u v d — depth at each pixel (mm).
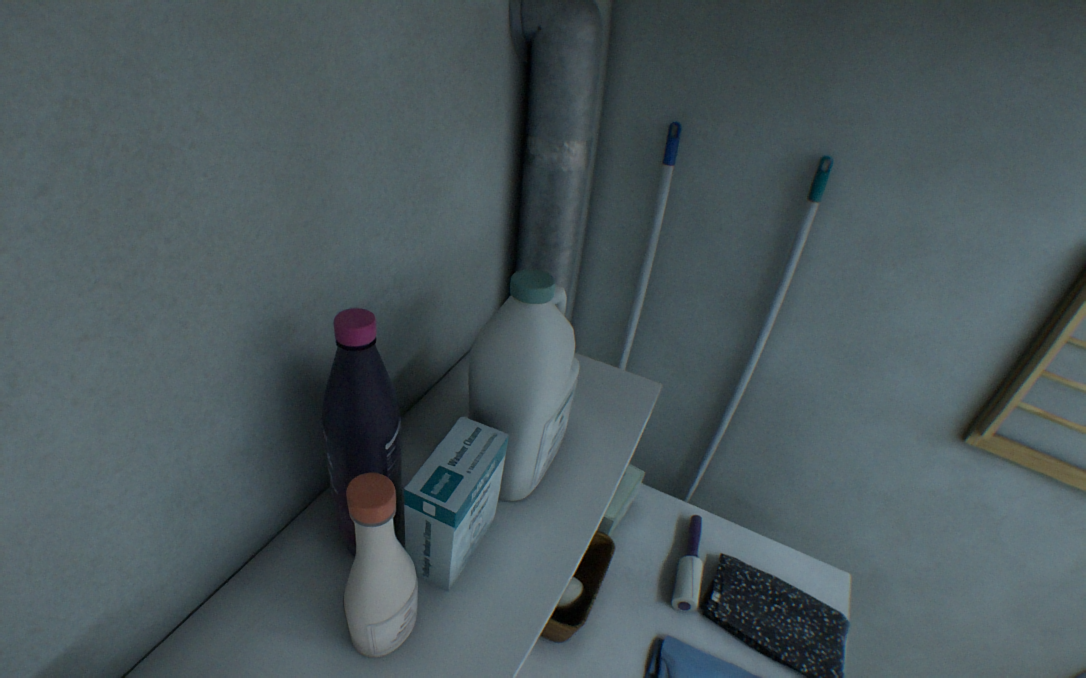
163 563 443
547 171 691
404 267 593
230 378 436
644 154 986
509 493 579
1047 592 754
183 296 367
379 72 436
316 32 363
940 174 631
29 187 248
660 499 1064
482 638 463
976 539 842
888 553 1019
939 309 731
